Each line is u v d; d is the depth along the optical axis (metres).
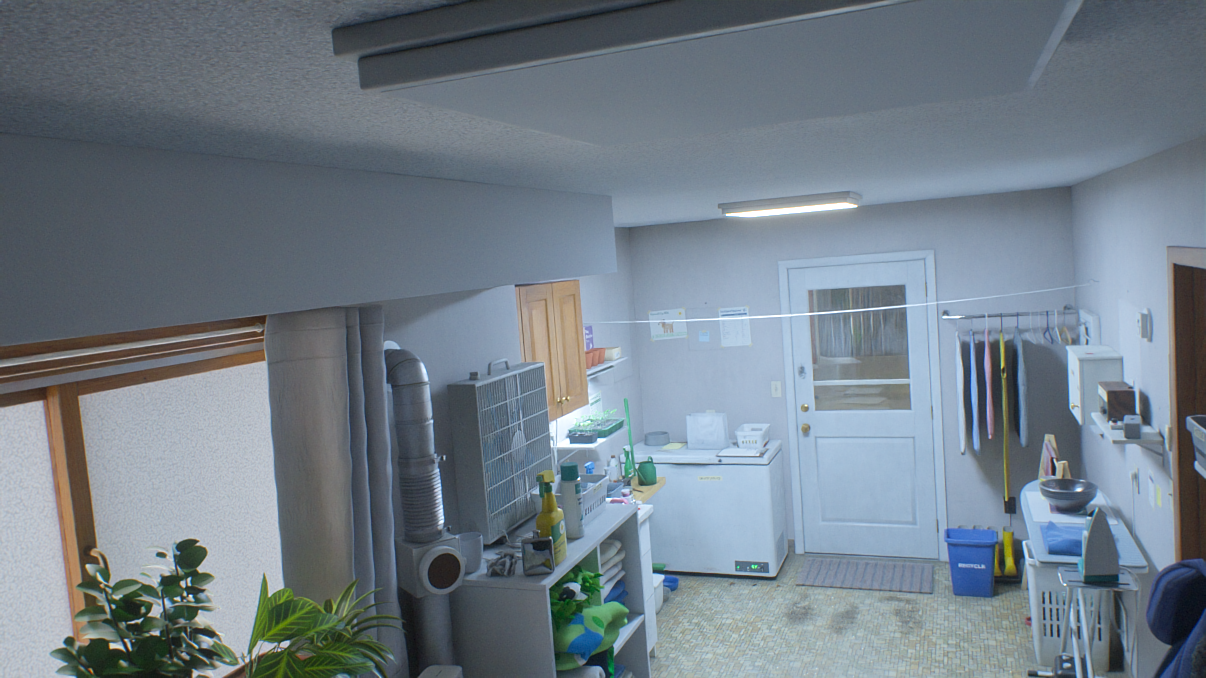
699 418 6.241
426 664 2.546
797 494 6.461
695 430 6.274
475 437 2.837
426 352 2.811
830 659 4.833
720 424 6.341
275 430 2.111
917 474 6.156
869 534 6.319
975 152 2.609
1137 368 3.786
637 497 5.538
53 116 1.084
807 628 5.241
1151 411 3.548
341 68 0.947
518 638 2.573
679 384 6.710
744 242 6.417
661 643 5.191
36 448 1.712
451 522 2.907
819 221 6.211
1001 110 1.718
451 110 0.939
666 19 0.698
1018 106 1.680
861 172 3.033
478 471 2.847
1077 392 4.260
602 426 5.509
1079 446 5.775
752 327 6.462
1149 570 3.738
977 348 5.931
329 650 1.899
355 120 1.265
